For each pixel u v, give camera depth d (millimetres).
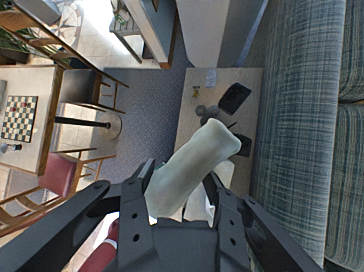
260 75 367
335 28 265
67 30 1739
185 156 91
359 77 251
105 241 428
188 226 50
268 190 297
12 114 680
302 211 253
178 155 98
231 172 288
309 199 251
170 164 100
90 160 1050
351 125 250
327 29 269
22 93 683
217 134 83
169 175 92
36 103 642
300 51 285
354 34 263
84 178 1454
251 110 365
